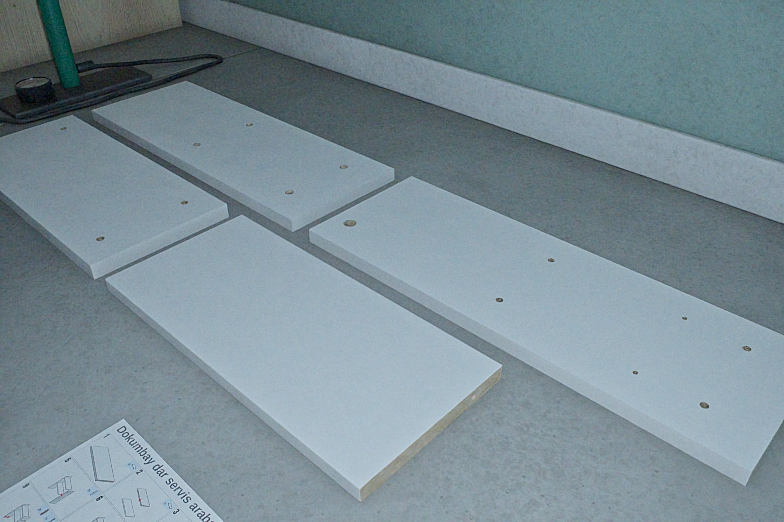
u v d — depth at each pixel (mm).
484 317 632
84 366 605
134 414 558
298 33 1249
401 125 1029
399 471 510
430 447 528
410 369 577
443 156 942
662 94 835
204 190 869
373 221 773
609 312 636
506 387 580
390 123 1036
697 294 683
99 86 1145
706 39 771
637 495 490
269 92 1146
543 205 830
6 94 1155
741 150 793
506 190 862
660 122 852
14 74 1237
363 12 1127
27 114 1064
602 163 921
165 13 1435
